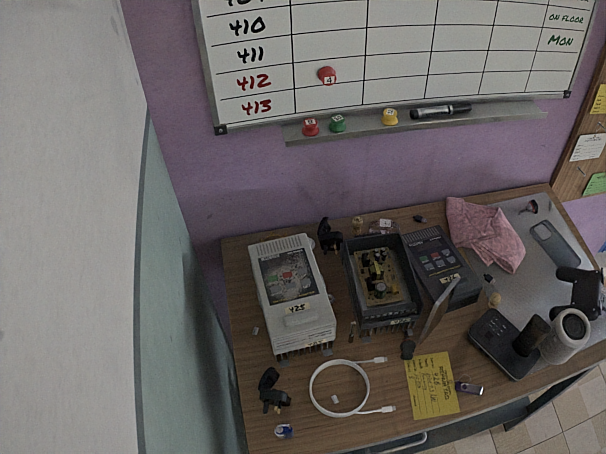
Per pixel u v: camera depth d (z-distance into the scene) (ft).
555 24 2.365
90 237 1.281
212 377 3.148
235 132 2.723
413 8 2.208
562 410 4.711
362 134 2.583
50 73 1.070
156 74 2.297
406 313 2.724
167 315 2.152
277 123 2.660
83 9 1.363
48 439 0.744
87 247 1.242
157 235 2.257
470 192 3.620
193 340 2.720
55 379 0.859
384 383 2.636
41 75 1.007
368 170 3.199
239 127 2.628
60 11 1.139
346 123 2.668
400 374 2.667
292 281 2.696
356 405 2.555
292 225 3.508
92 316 1.179
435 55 2.472
